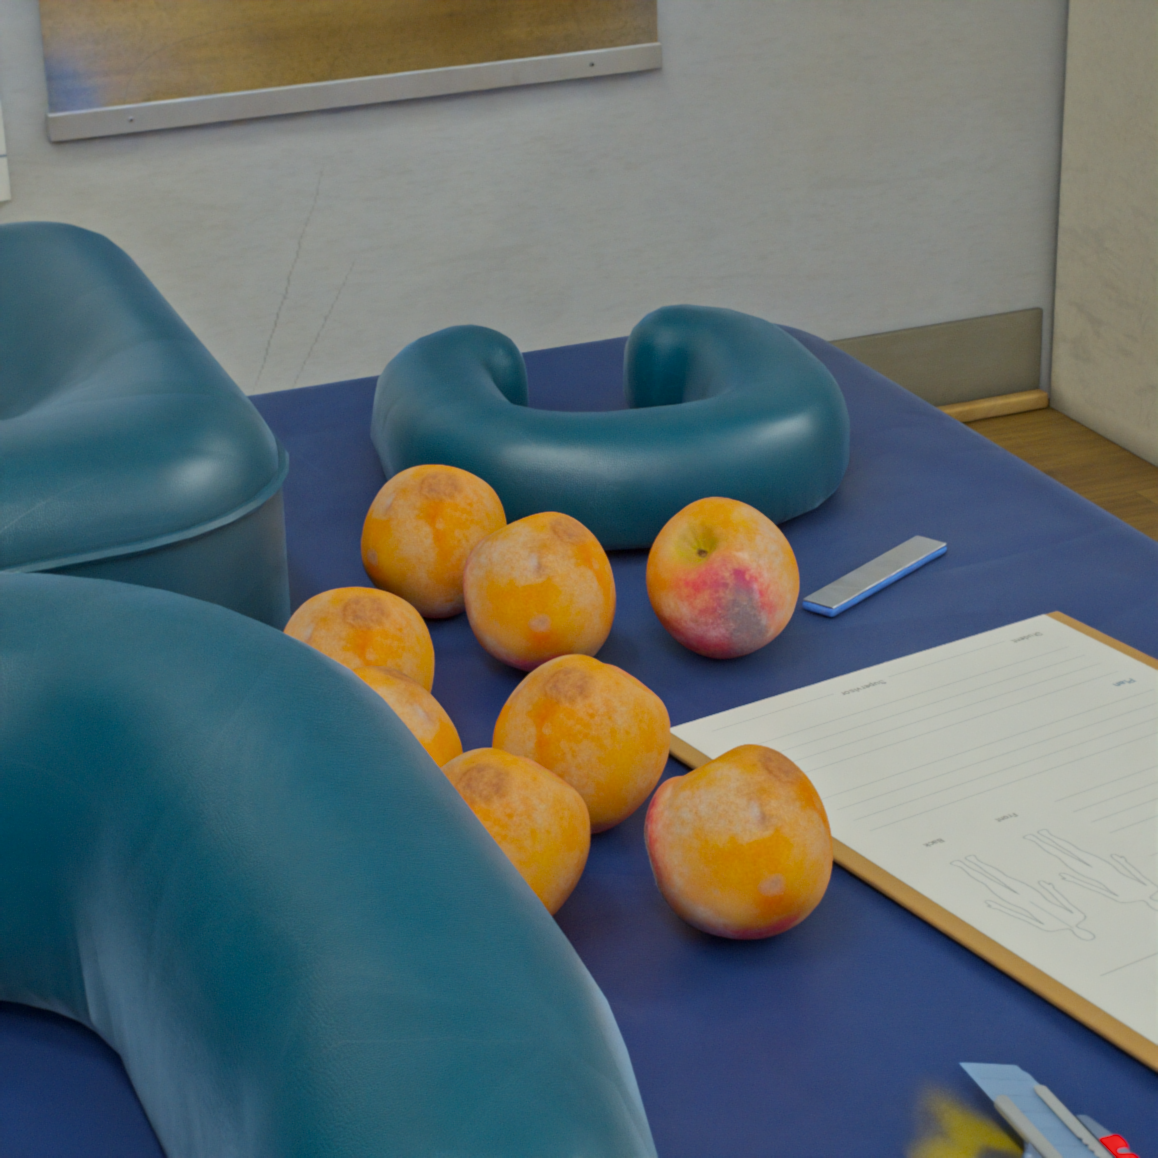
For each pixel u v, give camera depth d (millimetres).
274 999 742
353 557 1350
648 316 1501
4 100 2380
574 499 1316
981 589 1300
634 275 2685
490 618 1190
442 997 711
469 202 2588
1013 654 1221
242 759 842
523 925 753
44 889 920
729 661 1230
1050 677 1199
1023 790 1102
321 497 1425
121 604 946
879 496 1410
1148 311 2709
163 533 1107
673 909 999
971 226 2819
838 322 2797
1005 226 2836
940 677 1200
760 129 2682
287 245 2531
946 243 2815
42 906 924
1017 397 2888
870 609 1280
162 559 1109
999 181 2813
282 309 2552
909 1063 934
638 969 993
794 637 1253
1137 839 1064
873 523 1376
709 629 1201
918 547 1333
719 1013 965
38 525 1085
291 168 2506
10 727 916
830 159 2725
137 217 2464
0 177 2396
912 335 2827
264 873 785
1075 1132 874
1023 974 974
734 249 2719
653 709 1065
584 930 1019
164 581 1113
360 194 2541
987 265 2844
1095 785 1105
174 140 2452
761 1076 930
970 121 2774
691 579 1194
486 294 2629
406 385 1403
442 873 774
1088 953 986
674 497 1322
